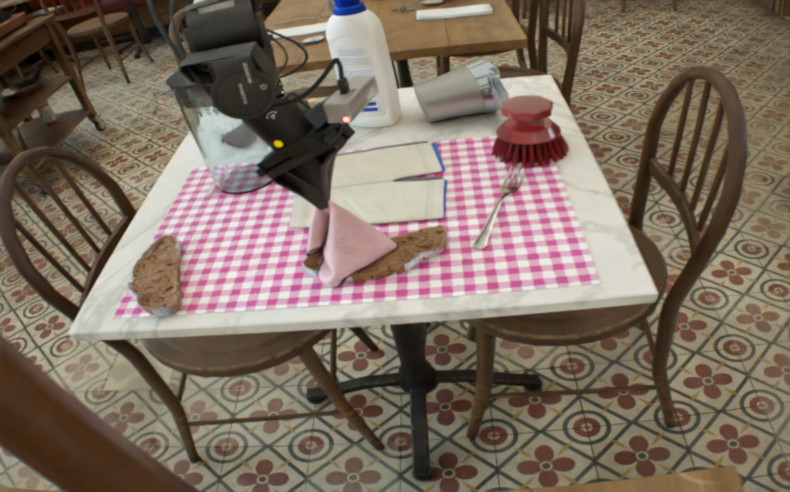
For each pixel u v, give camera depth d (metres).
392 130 1.067
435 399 1.433
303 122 0.645
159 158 2.700
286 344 1.052
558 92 1.114
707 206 0.888
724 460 1.173
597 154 2.228
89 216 2.366
